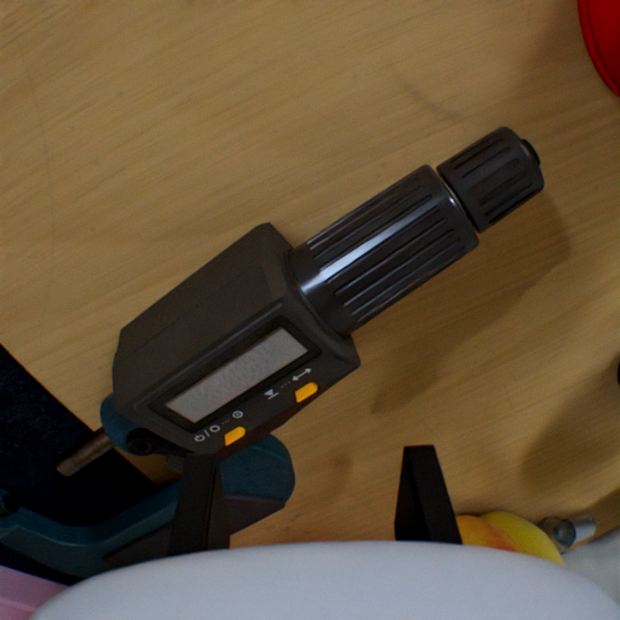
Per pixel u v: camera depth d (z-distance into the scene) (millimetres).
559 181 137
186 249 126
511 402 196
